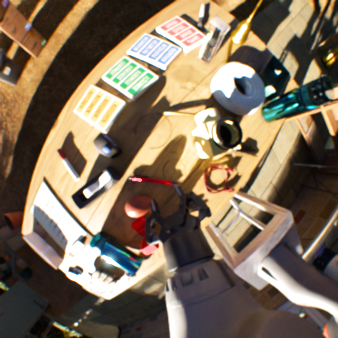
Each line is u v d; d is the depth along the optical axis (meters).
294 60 0.713
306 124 0.789
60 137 0.294
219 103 0.275
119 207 0.339
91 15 0.643
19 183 1.107
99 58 0.814
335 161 0.727
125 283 0.416
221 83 0.217
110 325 1.930
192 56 0.241
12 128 0.933
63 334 2.125
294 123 0.920
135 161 0.312
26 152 1.019
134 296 1.492
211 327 0.054
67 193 0.331
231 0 0.566
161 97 0.275
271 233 0.342
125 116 0.286
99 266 0.396
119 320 1.802
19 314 1.168
